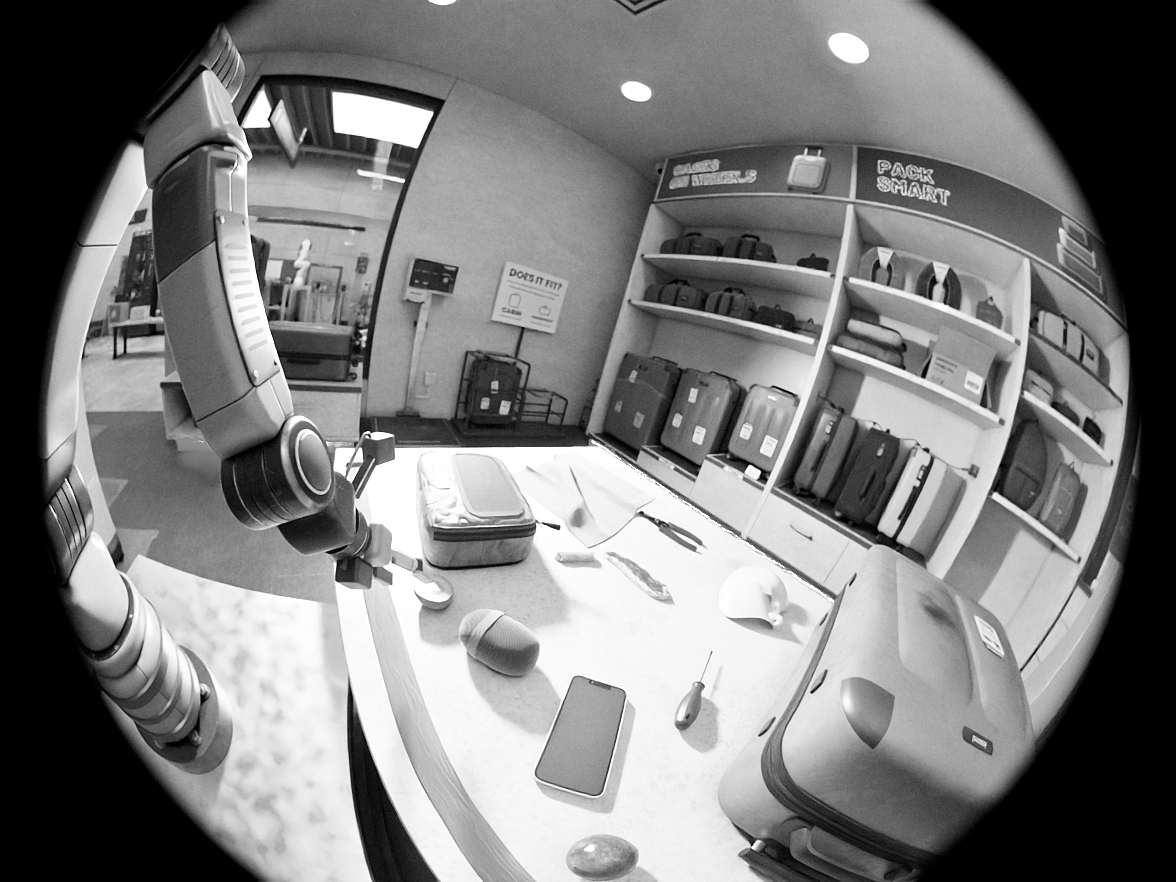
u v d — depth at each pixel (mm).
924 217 826
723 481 1871
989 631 155
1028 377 547
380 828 186
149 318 1237
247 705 176
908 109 490
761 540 1658
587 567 544
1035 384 509
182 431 851
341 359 1401
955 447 1081
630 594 503
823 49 478
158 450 742
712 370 2393
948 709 86
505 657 295
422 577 288
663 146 1982
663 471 2221
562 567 527
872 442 1253
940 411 1159
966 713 71
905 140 706
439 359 2294
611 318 3114
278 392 128
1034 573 496
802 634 460
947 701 94
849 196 1145
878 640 182
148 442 714
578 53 1062
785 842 98
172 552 474
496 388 2370
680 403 2220
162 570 219
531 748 230
